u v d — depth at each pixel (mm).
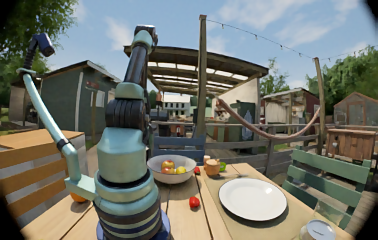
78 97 2920
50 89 2759
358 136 632
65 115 2831
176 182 400
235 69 3267
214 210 285
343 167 217
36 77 2660
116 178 133
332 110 17331
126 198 126
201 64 1295
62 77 2842
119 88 198
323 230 57
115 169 134
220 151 3280
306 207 196
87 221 155
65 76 2860
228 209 260
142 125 208
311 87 23980
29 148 218
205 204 316
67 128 2824
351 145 726
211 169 515
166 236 154
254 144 1492
